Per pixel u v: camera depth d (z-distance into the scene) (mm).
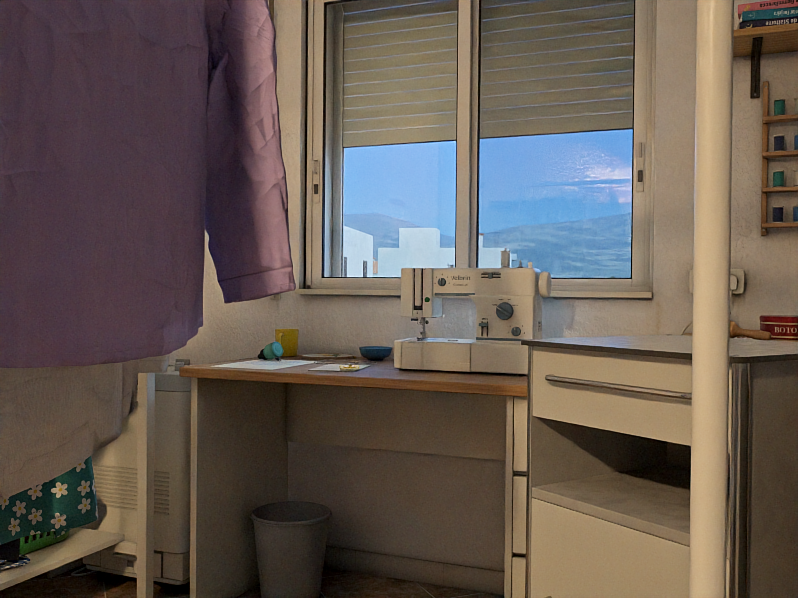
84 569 2737
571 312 2463
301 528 2387
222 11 997
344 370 2199
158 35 846
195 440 2304
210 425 2362
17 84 689
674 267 2349
